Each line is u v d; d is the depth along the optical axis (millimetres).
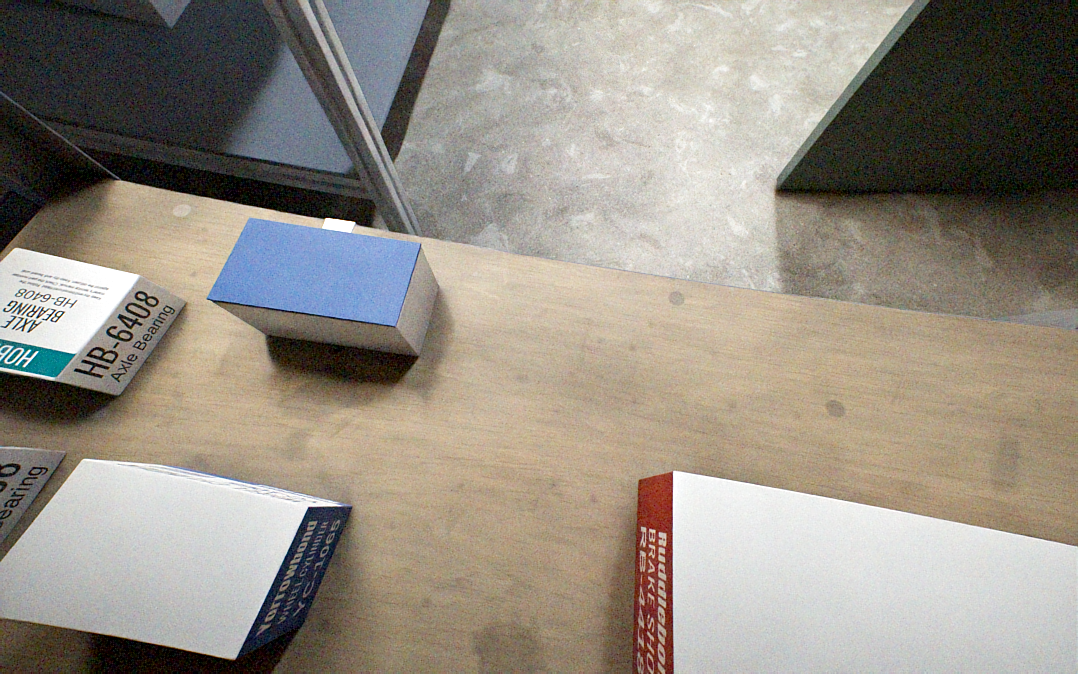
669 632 200
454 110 1174
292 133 812
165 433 310
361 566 276
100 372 305
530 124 1157
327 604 269
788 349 336
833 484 297
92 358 299
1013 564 209
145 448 306
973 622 200
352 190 818
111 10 904
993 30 742
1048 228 1011
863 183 1026
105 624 216
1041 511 293
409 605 268
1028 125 891
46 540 230
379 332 293
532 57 1256
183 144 796
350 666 257
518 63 1246
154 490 238
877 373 328
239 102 838
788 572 205
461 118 1163
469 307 350
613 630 263
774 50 1256
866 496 294
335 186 821
